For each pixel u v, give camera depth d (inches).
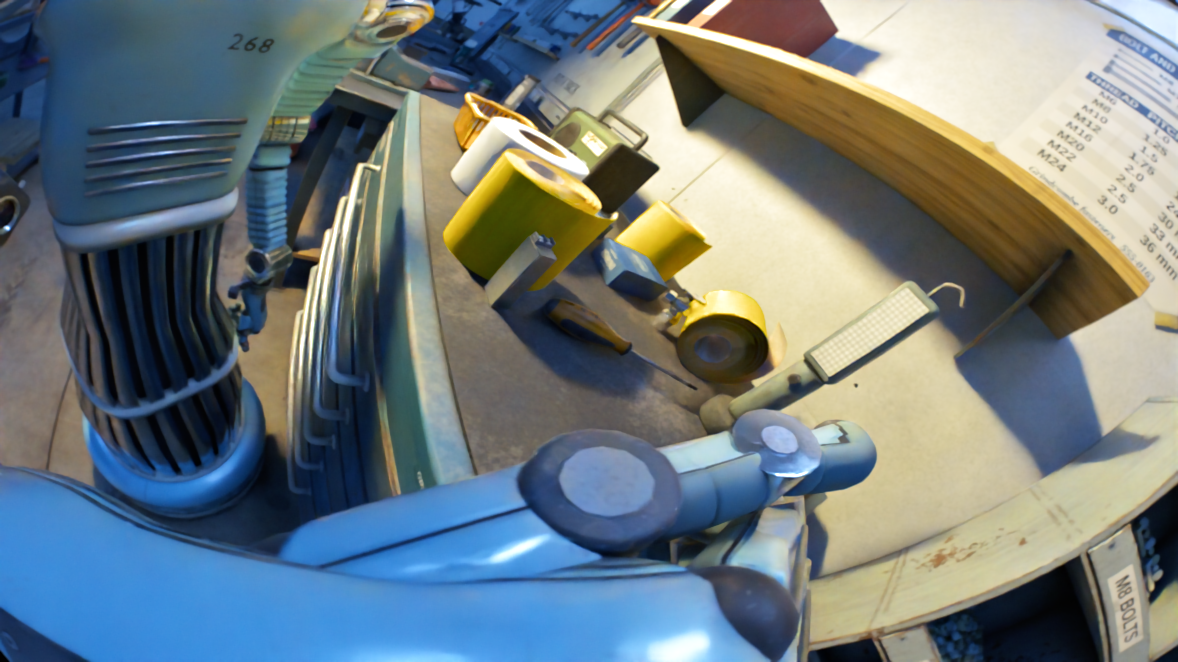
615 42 47.69
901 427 19.05
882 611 9.50
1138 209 8.90
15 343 13.84
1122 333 10.03
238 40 6.28
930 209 18.58
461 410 9.62
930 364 18.68
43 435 13.51
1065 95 11.54
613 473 2.12
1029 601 8.35
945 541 12.65
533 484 1.99
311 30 7.88
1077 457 9.85
